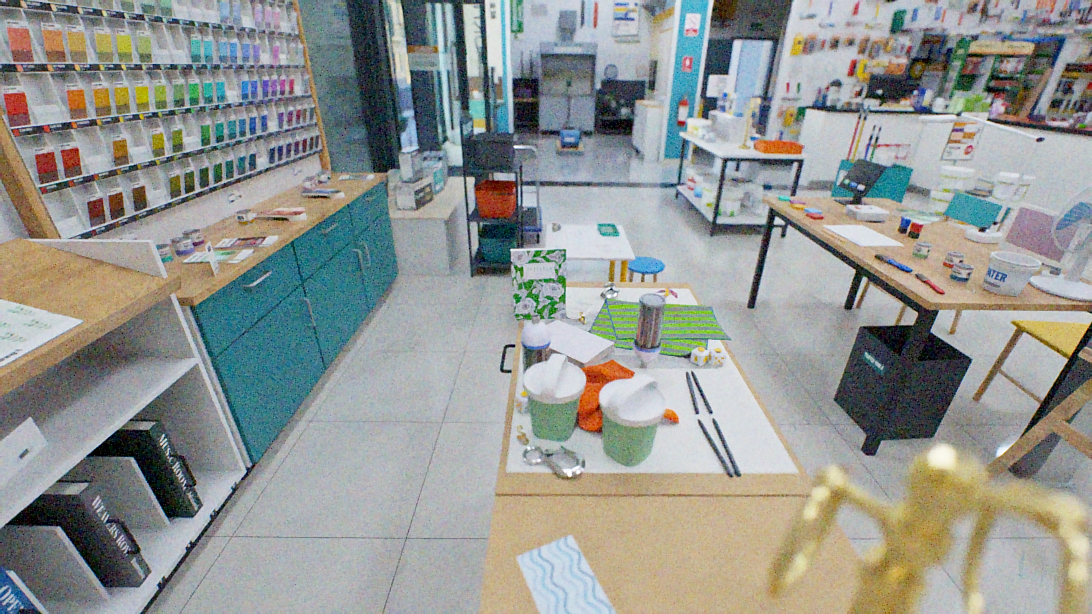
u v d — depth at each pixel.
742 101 14.708
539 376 0.906
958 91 7.605
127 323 1.442
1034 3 7.023
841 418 2.210
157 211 1.744
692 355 1.151
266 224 2.099
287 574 1.491
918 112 6.185
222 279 1.573
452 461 1.933
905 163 6.522
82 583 1.267
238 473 1.729
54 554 1.209
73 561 1.223
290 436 2.045
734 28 10.877
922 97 6.127
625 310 1.396
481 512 1.714
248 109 2.308
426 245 3.522
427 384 2.396
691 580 0.667
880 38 7.141
